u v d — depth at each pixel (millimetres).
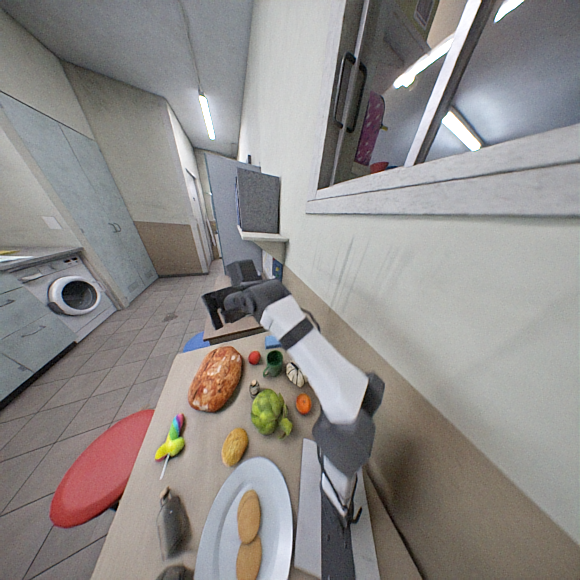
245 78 1384
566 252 126
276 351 614
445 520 236
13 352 918
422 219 221
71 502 432
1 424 824
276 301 239
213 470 359
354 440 130
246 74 1319
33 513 604
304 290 662
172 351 1364
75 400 959
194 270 2904
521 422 158
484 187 158
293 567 266
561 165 120
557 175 122
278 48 626
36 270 1103
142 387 1070
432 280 218
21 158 1051
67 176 1345
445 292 206
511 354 159
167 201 2224
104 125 1669
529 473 156
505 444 170
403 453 294
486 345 175
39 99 1196
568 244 125
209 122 2078
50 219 1240
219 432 423
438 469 238
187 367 587
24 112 1095
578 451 131
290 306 224
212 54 1204
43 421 854
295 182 621
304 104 487
